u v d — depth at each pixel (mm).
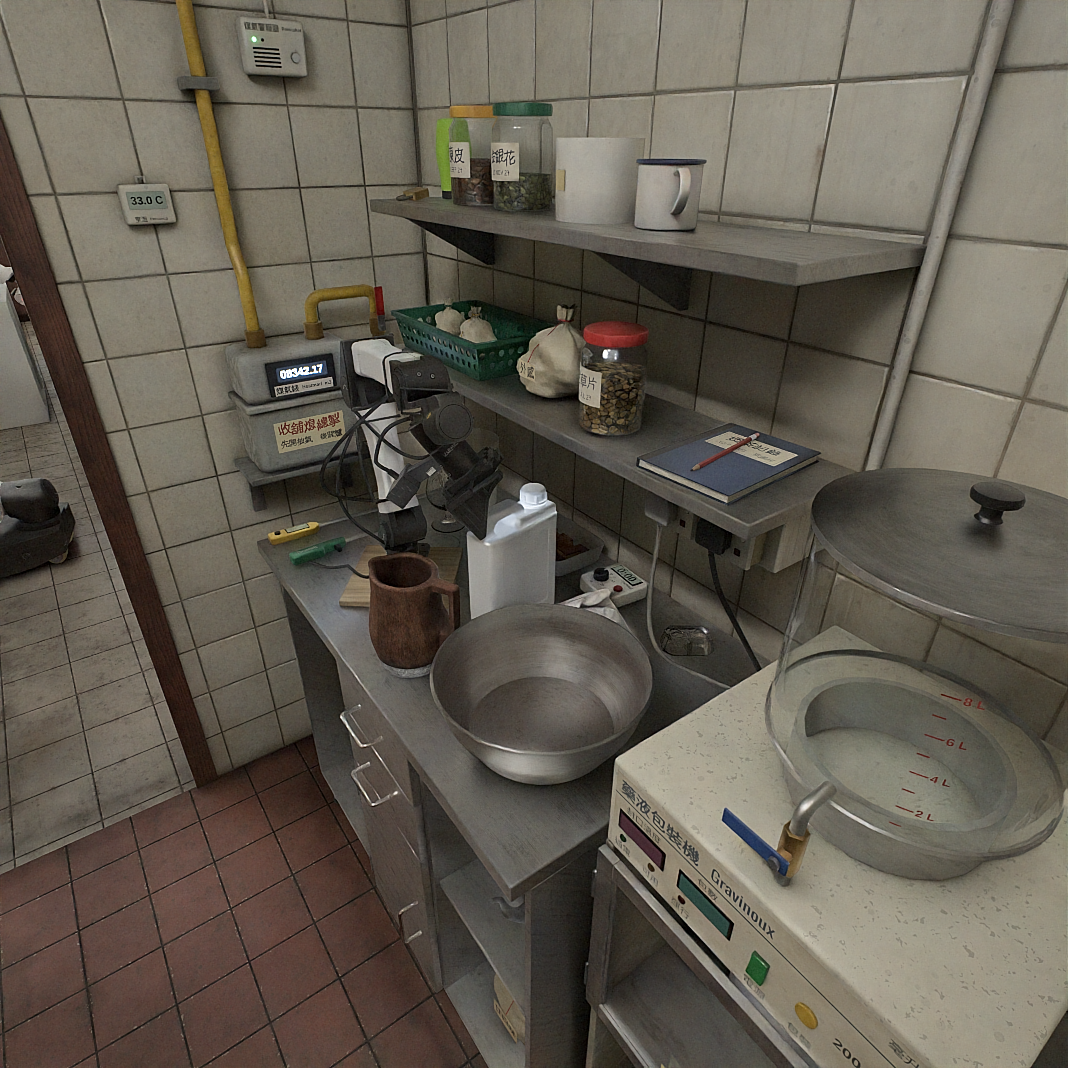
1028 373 733
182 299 1439
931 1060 508
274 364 1451
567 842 853
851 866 641
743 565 922
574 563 1372
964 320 768
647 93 1028
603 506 1411
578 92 1137
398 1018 1445
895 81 755
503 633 1099
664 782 725
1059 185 666
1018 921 597
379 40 1457
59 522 2949
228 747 1971
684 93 976
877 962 566
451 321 1417
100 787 1956
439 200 1318
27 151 1205
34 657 2445
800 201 882
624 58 1041
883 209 803
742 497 849
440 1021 1440
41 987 1494
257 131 1395
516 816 886
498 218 1014
